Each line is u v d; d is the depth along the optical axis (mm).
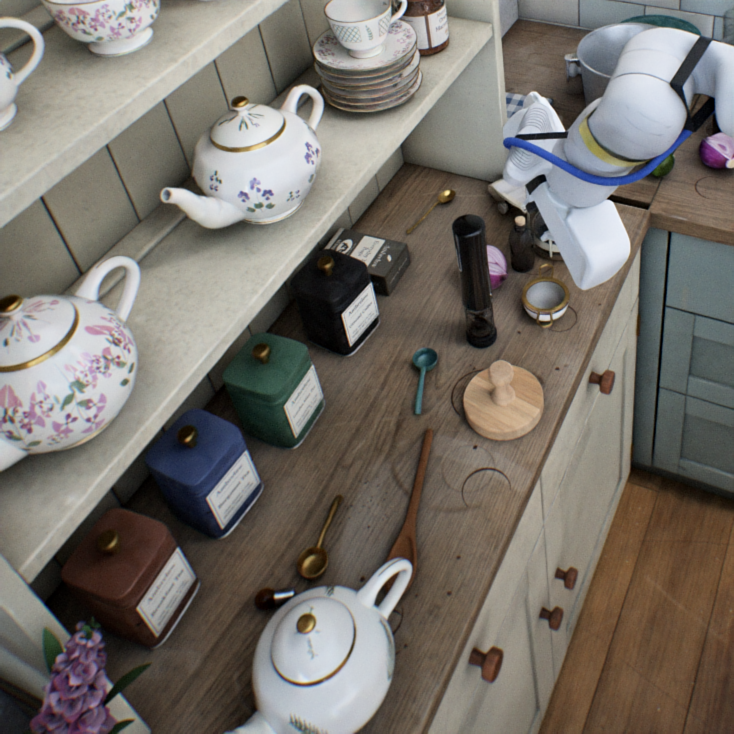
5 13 810
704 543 1949
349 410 1201
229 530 1066
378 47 1164
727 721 1671
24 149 652
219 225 948
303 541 1055
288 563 1034
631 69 693
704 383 1744
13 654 810
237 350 1260
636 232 1452
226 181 937
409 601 992
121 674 945
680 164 1588
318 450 1153
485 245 1164
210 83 1090
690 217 1474
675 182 1548
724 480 1915
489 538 1046
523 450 1138
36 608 714
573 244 886
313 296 1210
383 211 1526
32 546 711
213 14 807
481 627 1076
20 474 765
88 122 677
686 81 696
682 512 2009
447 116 1516
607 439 1681
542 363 1248
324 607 869
